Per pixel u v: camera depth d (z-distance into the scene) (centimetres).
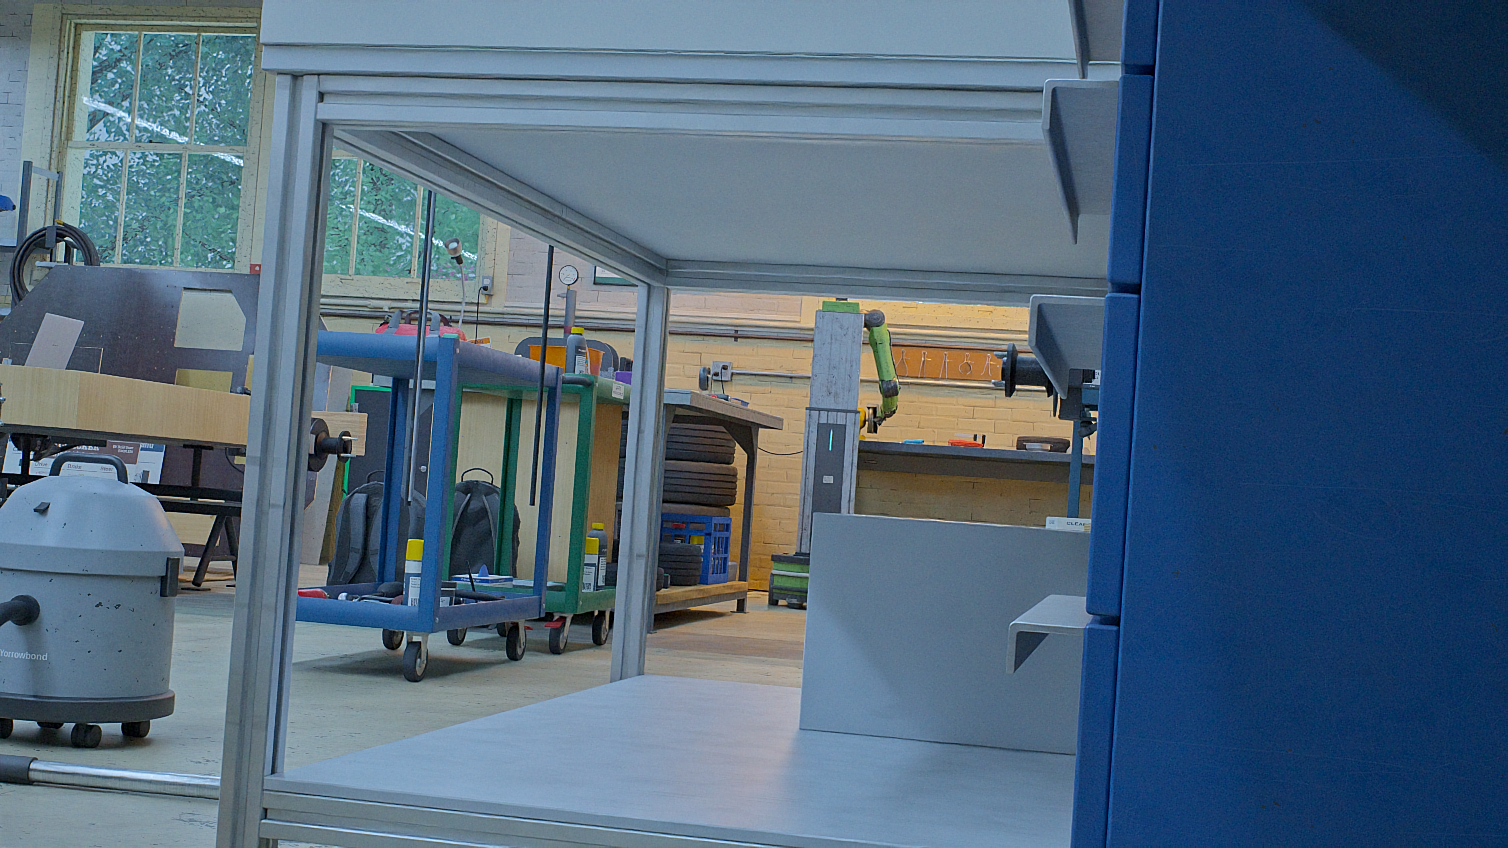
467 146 202.3
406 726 390.5
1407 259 85.1
